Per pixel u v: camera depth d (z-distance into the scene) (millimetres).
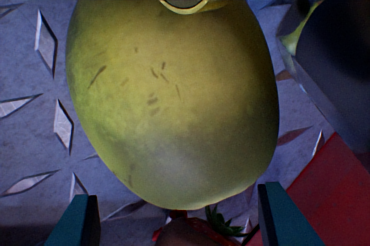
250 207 434
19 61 302
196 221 379
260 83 262
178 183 258
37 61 306
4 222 350
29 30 295
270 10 350
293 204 197
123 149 259
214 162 255
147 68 250
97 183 364
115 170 270
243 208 431
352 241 411
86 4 267
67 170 349
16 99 312
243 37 260
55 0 293
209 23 254
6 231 354
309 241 181
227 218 430
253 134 259
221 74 253
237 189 268
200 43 251
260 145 262
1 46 293
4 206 344
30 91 313
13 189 340
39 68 308
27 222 357
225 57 254
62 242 187
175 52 250
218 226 379
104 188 368
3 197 340
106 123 259
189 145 252
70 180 354
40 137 330
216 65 252
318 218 427
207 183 258
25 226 358
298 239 182
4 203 343
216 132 253
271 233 188
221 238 373
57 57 309
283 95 390
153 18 252
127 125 254
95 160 354
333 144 433
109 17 257
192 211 411
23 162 334
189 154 253
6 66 300
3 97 308
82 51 261
